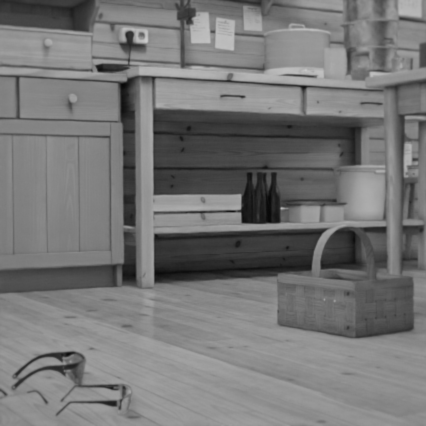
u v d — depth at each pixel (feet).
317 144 15.769
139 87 12.103
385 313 8.241
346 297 8.093
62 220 11.897
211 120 14.191
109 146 12.200
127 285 12.563
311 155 15.712
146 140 12.133
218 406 5.557
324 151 15.843
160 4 14.275
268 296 11.193
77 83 11.949
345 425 5.082
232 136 14.955
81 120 11.996
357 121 14.546
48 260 11.793
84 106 12.002
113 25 13.899
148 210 12.164
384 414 5.319
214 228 12.693
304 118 13.869
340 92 13.589
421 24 16.866
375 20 14.557
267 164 15.281
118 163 12.244
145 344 7.791
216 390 5.998
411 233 14.891
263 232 15.266
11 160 11.555
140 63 14.129
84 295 11.401
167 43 14.345
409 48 16.738
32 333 8.412
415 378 6.322
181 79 12.305
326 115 13.487
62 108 11.856
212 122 14.759
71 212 11.955
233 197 13.195
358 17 14.625
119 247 12.272
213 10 14.734
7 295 11.429
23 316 9.531
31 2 13.031
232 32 14.891
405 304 8.401
